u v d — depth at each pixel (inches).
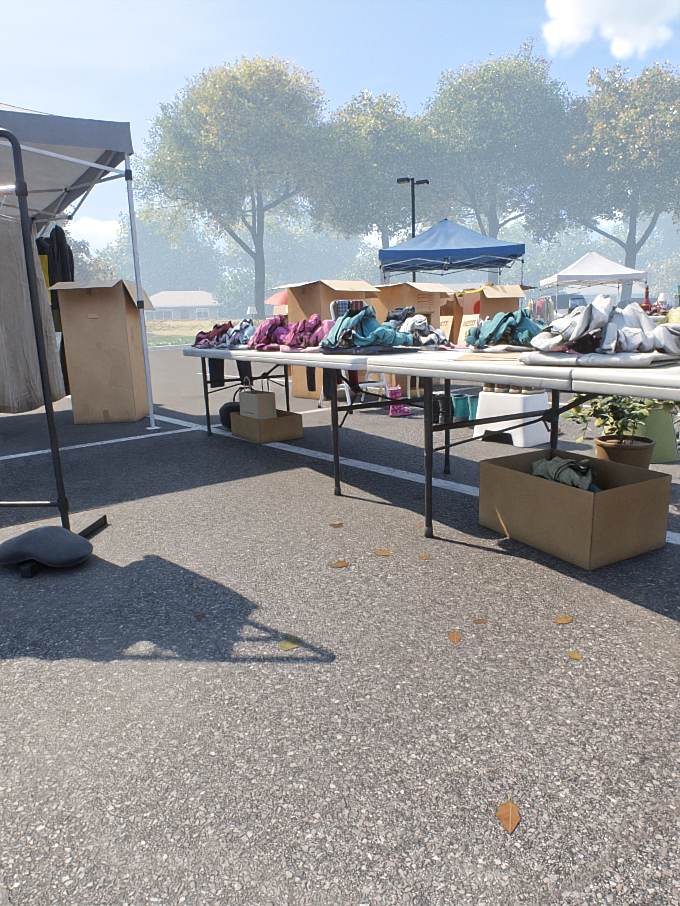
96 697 46.23
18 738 41.45
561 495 68.82
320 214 1536.17
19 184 68.85
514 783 36.03
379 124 1392.22
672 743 38.66
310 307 226.73
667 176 1226.42
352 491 102.54
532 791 35.31
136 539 82.21
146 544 80.13
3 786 36.83
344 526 84.75
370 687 46.60
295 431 152.64
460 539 77.99
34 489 111.23
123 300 184.57
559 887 28.90
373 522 86.03
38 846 32.26
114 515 93.50
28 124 144.17
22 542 70.27
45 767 38.54
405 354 88.91
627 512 67.72
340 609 59.84
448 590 63.20
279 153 1311.77
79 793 36.24
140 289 168.89
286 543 78.84
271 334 118.80
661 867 29.60
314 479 111.54
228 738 41.15
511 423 134.64
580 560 67.40
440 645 52.38
